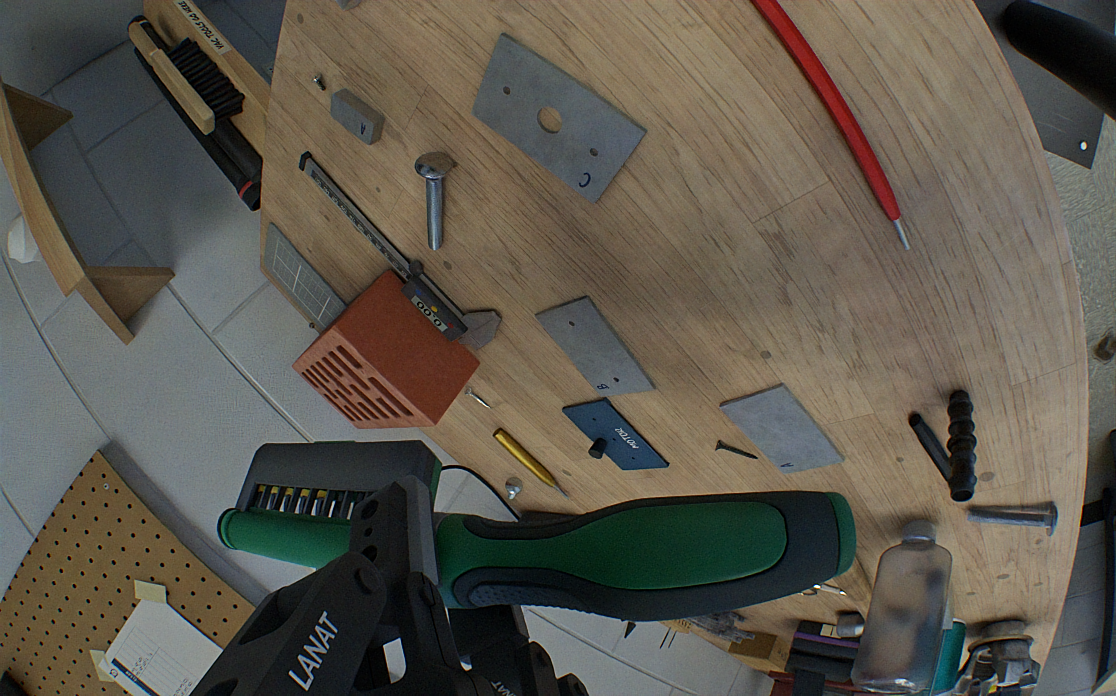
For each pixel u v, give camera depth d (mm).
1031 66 467
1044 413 149
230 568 434
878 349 195
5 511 247
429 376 369
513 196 253
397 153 275
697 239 213
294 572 480
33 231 244
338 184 331
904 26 104
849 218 164
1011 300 136
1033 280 124
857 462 252
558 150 214
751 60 145
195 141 555
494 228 279
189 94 404
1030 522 174
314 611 54
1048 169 97
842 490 276
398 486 115
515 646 109
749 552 88
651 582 91
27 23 239
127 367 429
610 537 99
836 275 185
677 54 158
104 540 327
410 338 365
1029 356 142
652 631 737
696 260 221
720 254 212
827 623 457
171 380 464
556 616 654
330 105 273
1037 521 170
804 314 208
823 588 381
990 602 263
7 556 224
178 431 451
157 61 384
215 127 488
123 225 462
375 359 342
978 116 106
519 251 282
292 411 550
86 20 361
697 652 774
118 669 264
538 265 282
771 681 861
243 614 402
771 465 298
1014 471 179
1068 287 112
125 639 291
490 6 178
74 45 373
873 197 153
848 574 307
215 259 540
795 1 121
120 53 481
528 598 104
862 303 185
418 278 346
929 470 221
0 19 177
